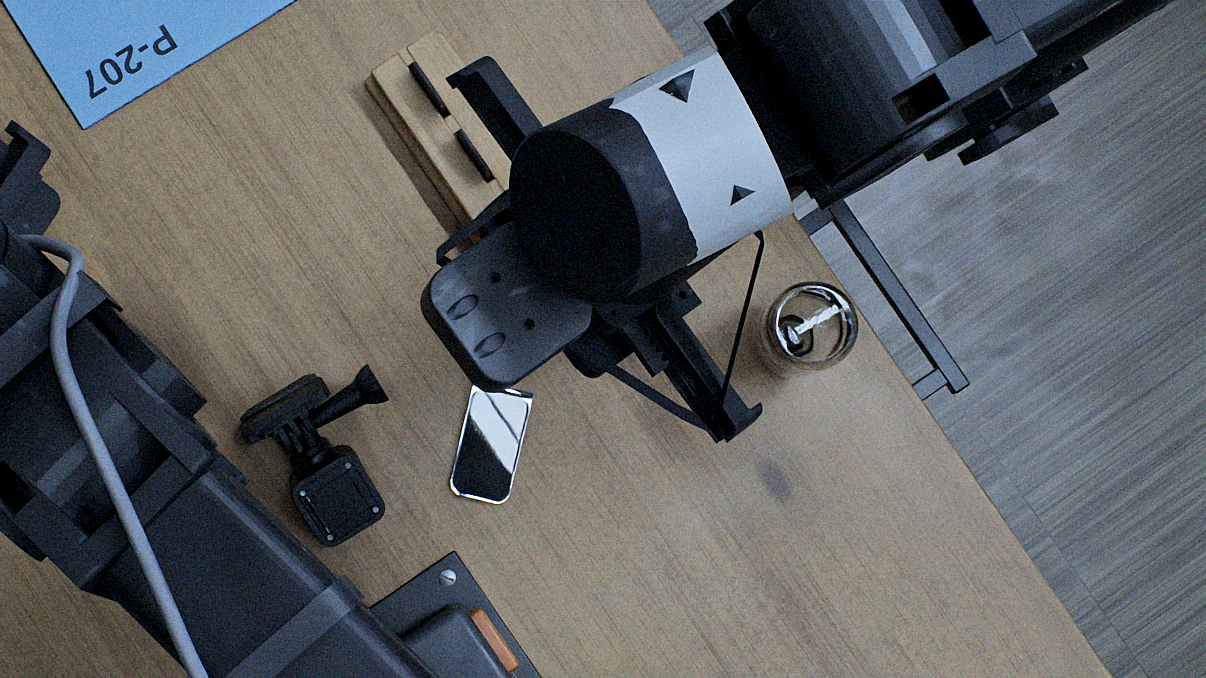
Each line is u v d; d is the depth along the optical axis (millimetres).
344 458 1128
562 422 1177
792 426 1182
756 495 1179
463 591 1165
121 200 1173
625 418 1178
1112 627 2090
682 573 1175
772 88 838
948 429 2094
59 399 796
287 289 1174
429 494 1171
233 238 1174
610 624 1172
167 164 1175
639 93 823
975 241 2106
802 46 802
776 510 1179
